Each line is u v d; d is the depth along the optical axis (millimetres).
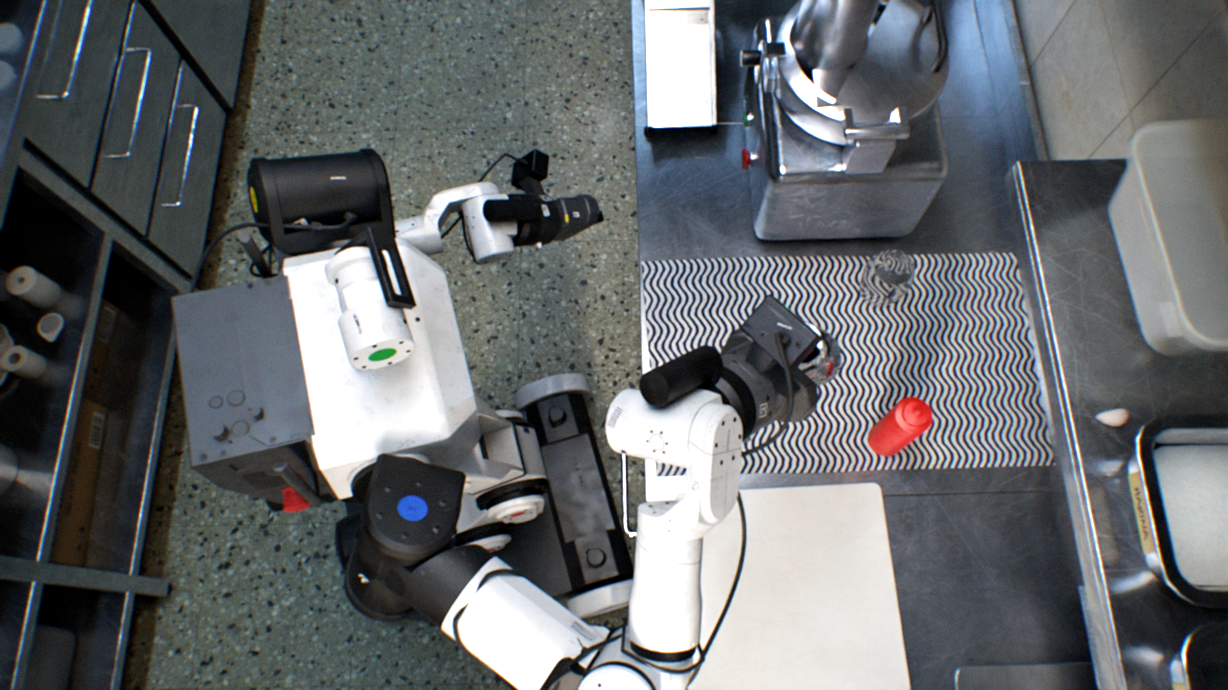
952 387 1407
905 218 1406
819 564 1302
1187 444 769
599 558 1939
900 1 1287
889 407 1397
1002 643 1271
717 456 770
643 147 1576
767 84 1296
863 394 1405
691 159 1566
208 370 904
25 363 1764
